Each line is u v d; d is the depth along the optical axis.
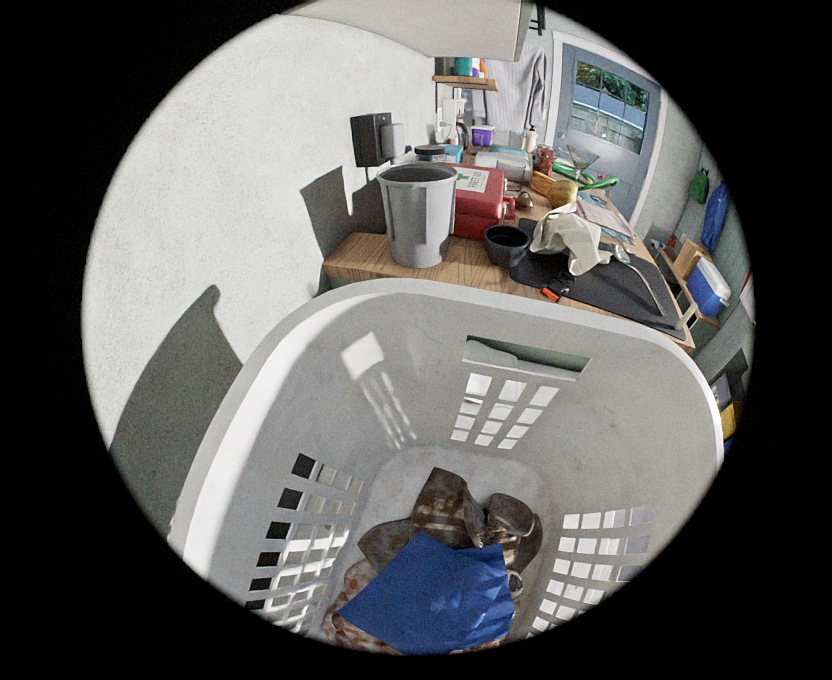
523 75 0.950
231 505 0.102
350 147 0.406
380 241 0.473
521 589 0.170
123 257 0.105
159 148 0.100
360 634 0.124
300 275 0.385
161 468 0.145
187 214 0.167
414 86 0.561
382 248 0.456
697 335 1.100
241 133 0.188
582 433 0.233
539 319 0.168
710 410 0.094
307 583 0.149
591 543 0.213
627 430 0.184
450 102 0.842
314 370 0.188
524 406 0.237
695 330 1.086
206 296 0.219
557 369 0.434
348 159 0.415
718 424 0.083
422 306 0.190
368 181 0.513
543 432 0.262
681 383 0.130
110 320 0.099
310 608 0.161
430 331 0.204
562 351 0.179
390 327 0.206
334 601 0.178
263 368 0.143
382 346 0.217
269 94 0.192
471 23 0.226
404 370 0.240
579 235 0.343
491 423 0.375
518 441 0.289
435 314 0.191
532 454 0.303
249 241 0.265
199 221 0.185
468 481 0.313
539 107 1.070
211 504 0.087
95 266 0.073
